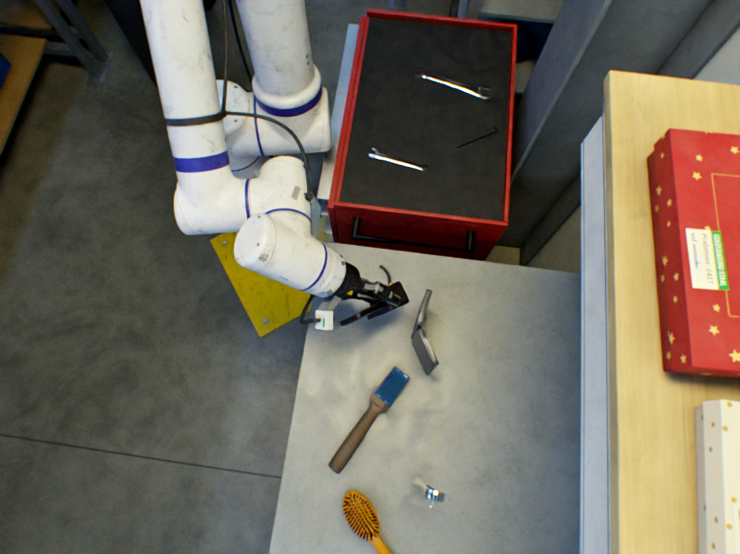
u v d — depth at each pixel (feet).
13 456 6.592
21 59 7.741
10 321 7.168
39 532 6.305
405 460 3.809
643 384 1.673
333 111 4.728
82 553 6.230
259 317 7.134
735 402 1.511
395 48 4.888
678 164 1.731
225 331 7.114
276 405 6.793
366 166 4.479
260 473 6.523
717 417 1.515
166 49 2.732
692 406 1.650
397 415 3.913
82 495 6.442
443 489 3.743
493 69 4.806
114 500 6.423
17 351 7.032
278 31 3.255
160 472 6.529
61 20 7.357
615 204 1.881
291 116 3.862
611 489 1.618
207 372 6.934
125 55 8.638
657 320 1.741
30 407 6.790
